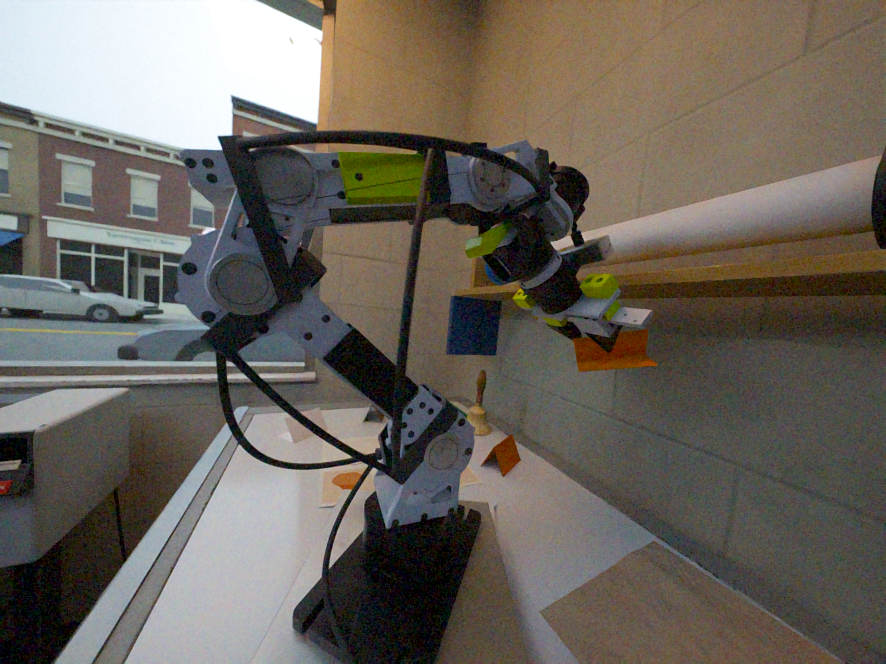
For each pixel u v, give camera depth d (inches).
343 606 9.92
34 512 20.92
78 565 35.49
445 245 52.24
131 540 37.42
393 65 45.34
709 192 18.96
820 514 14.26
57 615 26.41
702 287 14.53
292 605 10.17
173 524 13.60
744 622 11.39
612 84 25.73
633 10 24.30
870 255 9.07
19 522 20.59
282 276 8.04
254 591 11.00
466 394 46.65
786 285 12.23
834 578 13.80
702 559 14.40
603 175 26.10
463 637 9.62
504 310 38.54
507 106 40.24
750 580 13.38
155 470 37.76
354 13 42.30
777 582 15.43
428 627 9.49
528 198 12.89
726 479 17.50
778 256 15.99
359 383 9.45
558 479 20.80
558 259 12.74
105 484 27.98
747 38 17.62
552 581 12.53
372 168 8.95
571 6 30.53
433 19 47.27
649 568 13.46
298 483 17.77
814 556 14.37
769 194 12.73
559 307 13.59
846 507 13.59
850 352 13.71
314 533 14.02
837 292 12.80
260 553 12.66
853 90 14.00
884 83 13.23
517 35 38.94
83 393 28.10
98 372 35.77
